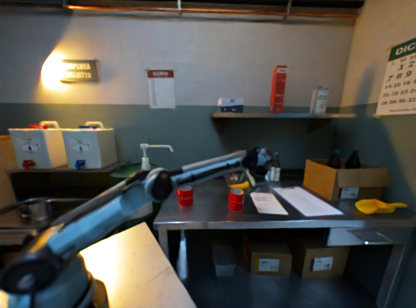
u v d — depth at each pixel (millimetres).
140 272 423
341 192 815
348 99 1083
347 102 1091
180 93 1096
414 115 744
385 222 656
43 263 230
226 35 1028
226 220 640
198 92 1099
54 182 1206
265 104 1132
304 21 1025
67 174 1196
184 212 695
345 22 1034
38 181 1090
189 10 954
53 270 238
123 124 1129
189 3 982
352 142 1053
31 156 909
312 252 924
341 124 1138
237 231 1357
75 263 285
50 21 979
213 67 1067
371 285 932
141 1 972
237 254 1151
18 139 885
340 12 1020
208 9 956
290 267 966
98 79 1059
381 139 882
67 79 1048
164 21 999
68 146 903
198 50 1041
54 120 1107
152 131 1147
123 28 1000
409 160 761
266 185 1013
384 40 868
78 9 970
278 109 991
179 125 1144
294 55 1067
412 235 705
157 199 290
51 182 1183
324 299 858
